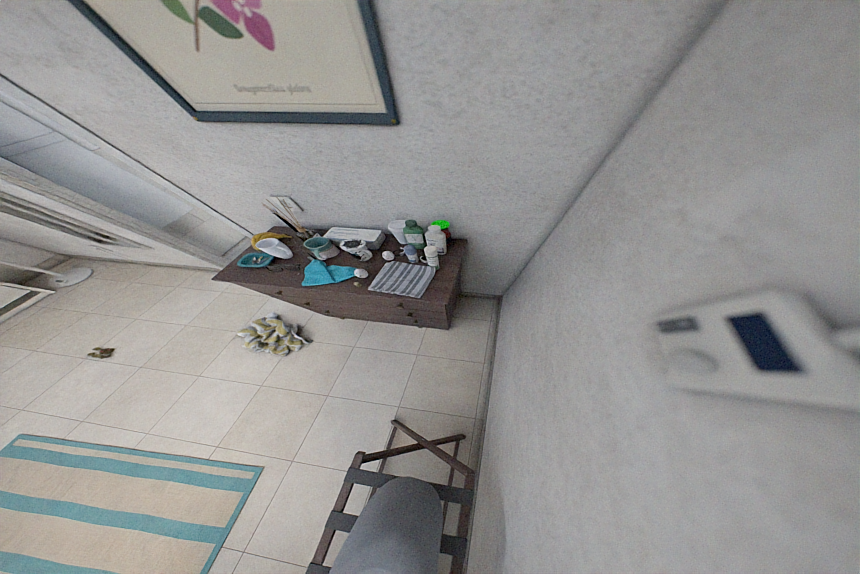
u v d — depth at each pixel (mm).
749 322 170
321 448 1127
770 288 179
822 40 184
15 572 897
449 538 623
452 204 732
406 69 401
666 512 214
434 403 1240
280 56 404
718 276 219
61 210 1141
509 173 588
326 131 536
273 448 1132
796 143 184
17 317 1670
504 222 789
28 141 1053
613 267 390
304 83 441
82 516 993
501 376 1032
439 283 768
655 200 328
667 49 338
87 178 1237
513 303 1160
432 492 649
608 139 474
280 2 339
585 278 478
